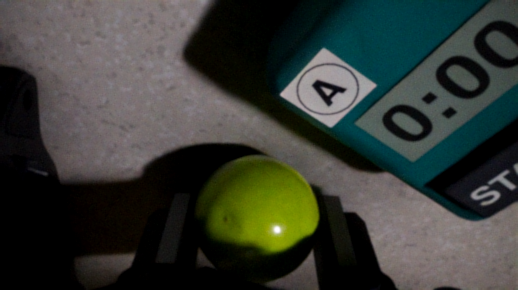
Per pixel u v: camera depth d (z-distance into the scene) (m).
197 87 0.140
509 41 0.092
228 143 0.153
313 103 0.104
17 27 0.131
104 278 0.206
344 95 0.102
